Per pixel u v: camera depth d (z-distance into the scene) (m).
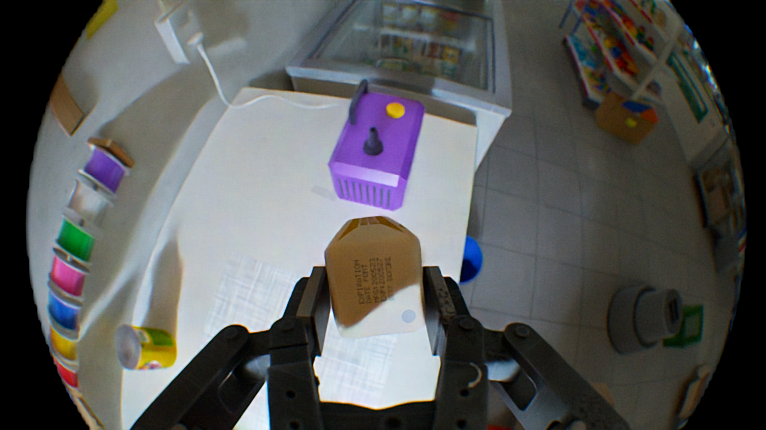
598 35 1.672
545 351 0.074
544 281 1.362
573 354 1.211
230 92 0.587
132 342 0.291
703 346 1.112
